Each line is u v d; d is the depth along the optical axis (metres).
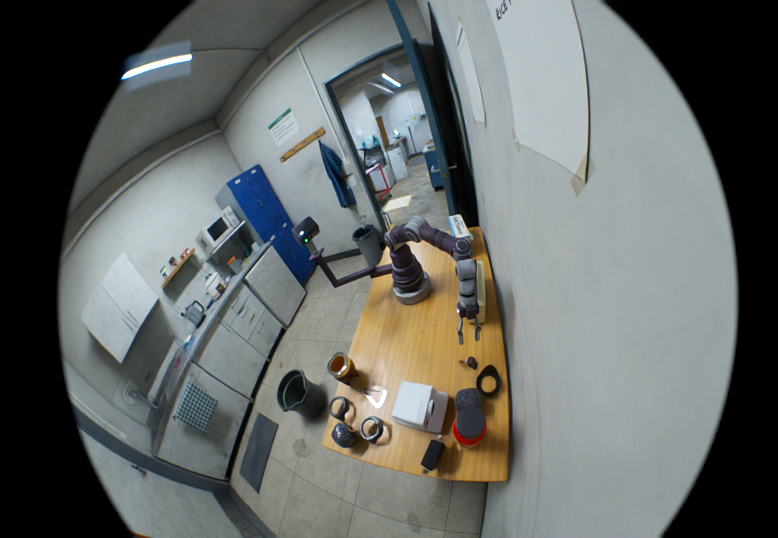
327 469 1.055
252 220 1.860
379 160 4.002
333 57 0.980
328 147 1.668
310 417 1.345
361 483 0.949
